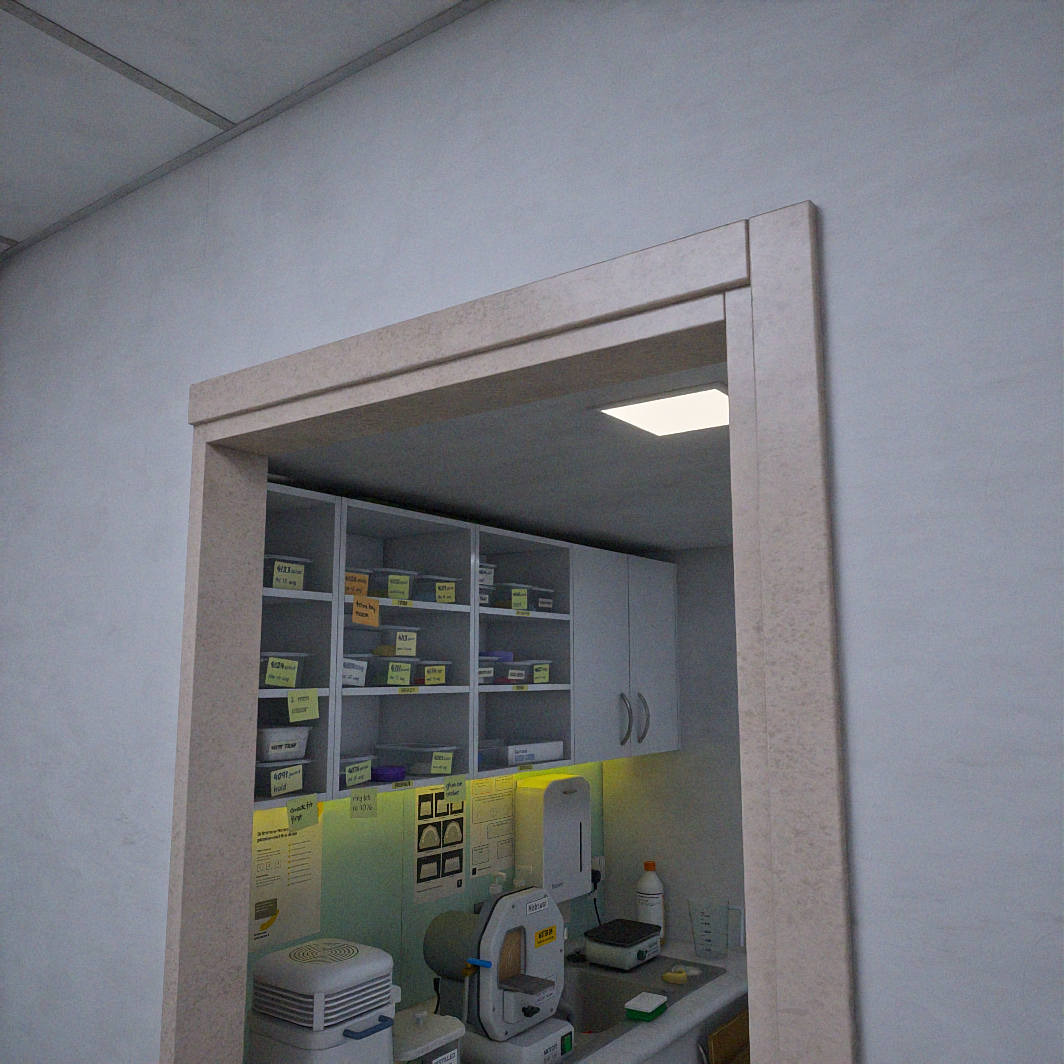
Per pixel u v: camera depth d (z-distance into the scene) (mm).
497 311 977
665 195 888
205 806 1224
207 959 1207
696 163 872
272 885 2077
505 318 969
